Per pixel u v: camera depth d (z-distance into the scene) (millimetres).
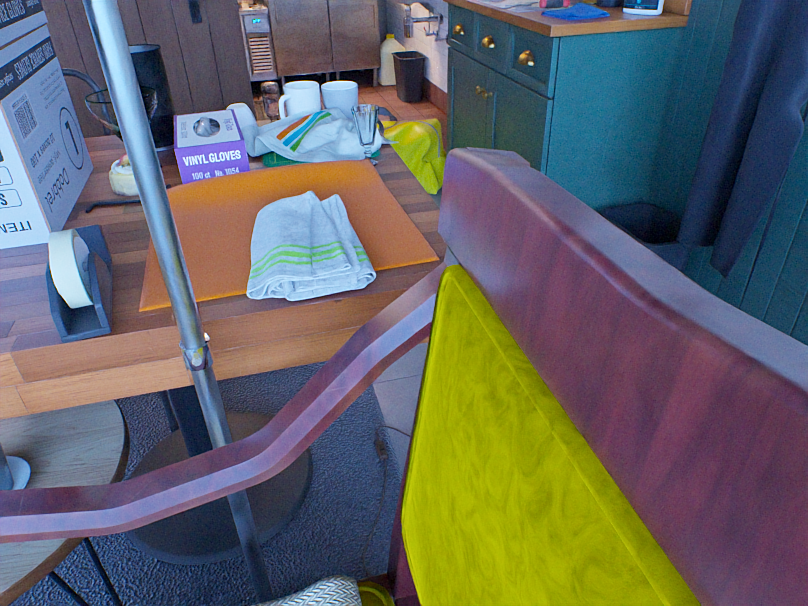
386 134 2844
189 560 1258
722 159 1532
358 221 939
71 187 1038
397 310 612
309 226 858
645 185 2062
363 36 4670
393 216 947
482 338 471
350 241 832
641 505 305
